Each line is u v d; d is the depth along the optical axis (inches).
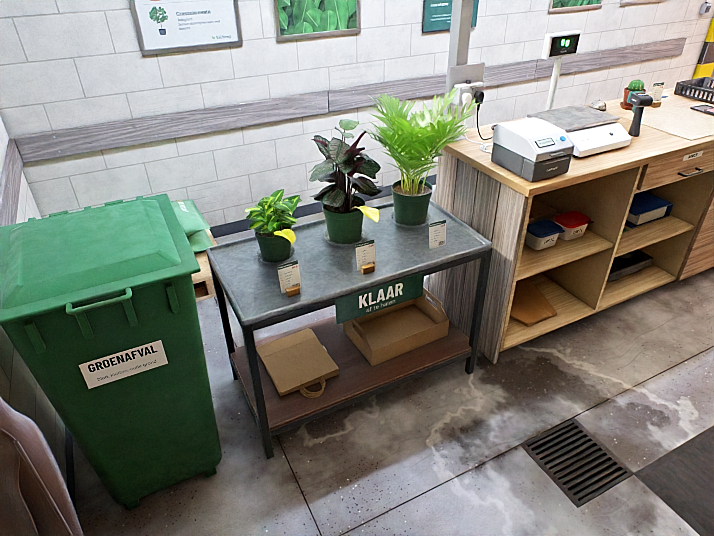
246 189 131.66
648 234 100.90
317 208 144.45
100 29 100.48
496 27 141.92
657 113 99.77
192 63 111.09
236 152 125.55
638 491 73.09
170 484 72.68
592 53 162.08
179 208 115.50
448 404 86.81
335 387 81.60
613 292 105.90
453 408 86.08
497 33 143.05
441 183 93.60
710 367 93.14
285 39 117.01
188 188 124.51
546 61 155.10
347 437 81.50
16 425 41.20
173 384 62.87
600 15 156.87
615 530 68.45
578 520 69.67
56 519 44.82
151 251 55.49
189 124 116.39
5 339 63.19
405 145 76.48
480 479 75.01
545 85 160.75
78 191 113.39
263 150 128.50
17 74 97.99
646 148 84.92
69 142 107.08
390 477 75.49
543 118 85.77
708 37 183.35
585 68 163.90
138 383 60.30
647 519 69.65
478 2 134.82
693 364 93.83
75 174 111.39
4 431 38.12
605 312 106.67
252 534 68.68
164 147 117.14
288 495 73.32
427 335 88.72
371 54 128.99
